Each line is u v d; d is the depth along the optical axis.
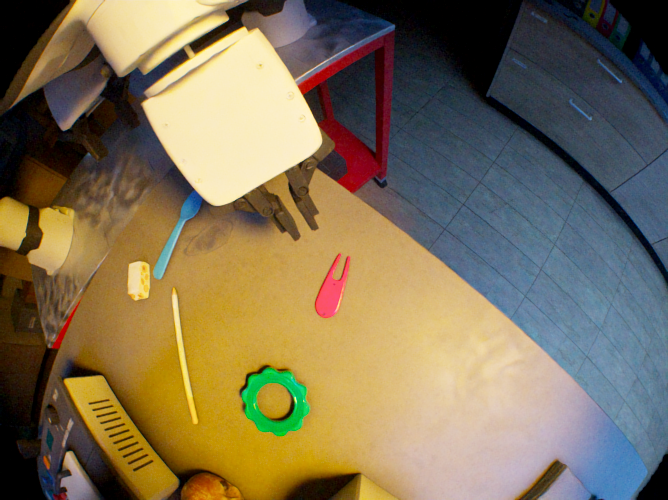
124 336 0.365
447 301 0.324
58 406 0.238
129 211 0.471
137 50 0.087
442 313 0.322
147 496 0.226
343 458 0.298
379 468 0.291
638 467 0.199
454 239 1.237
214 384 0.335
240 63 0.128
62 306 0.454
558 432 0.266
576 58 0.684
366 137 1.400
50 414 0.220
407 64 1.492
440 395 0.302
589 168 1.080
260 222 0.374
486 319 0.314
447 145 1.340
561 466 0.241
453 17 1.583
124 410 0.327
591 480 0.231
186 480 0.307
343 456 0.299
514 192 1.248
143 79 1.846
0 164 0.676
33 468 1.177
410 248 0.343
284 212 0.233
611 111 0.730
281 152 0.181
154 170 0.483
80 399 0.263
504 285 1.166
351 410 0.311
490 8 1.598
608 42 0.516
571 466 0.248
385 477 0.287
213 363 0.341
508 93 1.148
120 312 0.375
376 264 0.344
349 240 0.354
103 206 0.488
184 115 0.136
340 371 0.322
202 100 0.133
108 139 0.539
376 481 0.287
